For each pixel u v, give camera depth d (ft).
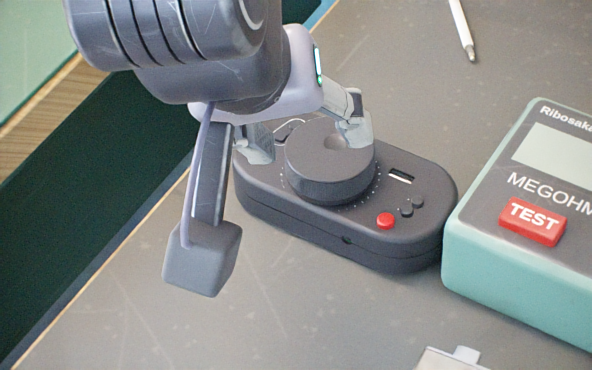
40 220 3.094
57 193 3.113
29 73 2.483
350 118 2.041
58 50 2.521
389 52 2.724
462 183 2.487
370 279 2.349
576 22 2.763
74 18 1.479
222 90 1.664
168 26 1.467
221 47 1.487
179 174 5.192
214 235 1.716
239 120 1.883
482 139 2.558
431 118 2.599
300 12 3.880
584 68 2.675
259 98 1.761
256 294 2.337
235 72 1.629
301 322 2.295
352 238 2.323
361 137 2.133
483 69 2.683
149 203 5.101
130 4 1.461
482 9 2.800
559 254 2.143
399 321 2.289
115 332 2.294
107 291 2.352
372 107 2.624
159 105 3.371
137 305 2.330
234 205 2.472
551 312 2.195
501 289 2.226
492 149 2.541
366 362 2.237
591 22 2.762
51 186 3.079
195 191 1.747
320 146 2.329
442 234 2.314
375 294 2.328
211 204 1.738
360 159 2.306
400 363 2.233
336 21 2.791
